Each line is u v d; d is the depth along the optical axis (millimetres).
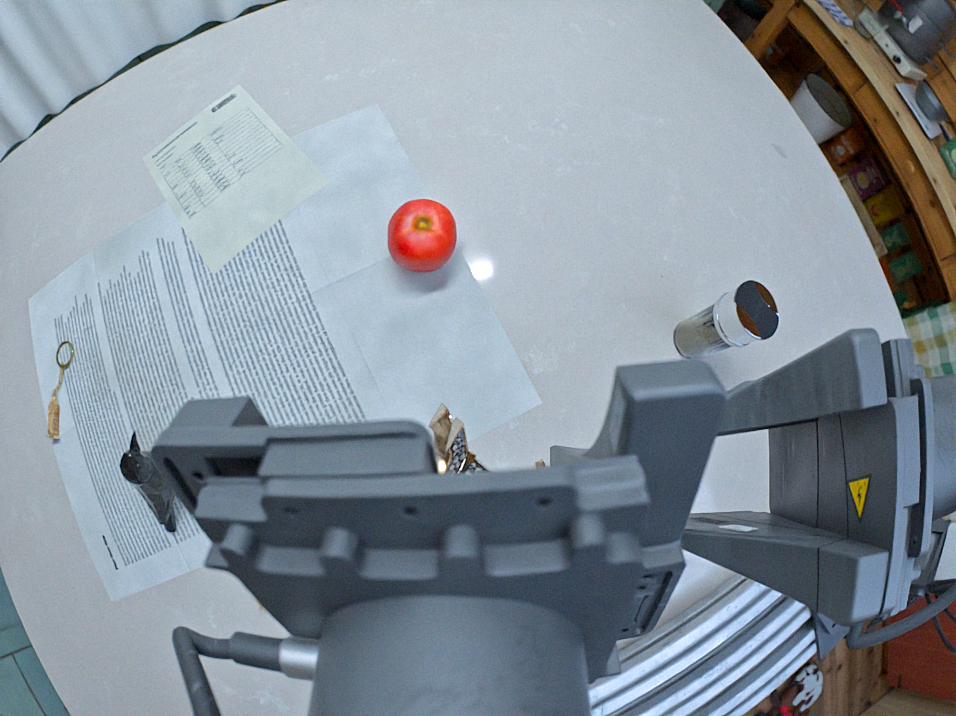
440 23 502
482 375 415
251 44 470
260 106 449
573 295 440
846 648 1167
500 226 447
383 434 77
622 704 326
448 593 72
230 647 85
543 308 434
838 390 95
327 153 444
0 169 394
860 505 94
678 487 93
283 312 406
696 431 84
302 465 74
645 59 531
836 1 792
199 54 460
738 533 127
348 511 68
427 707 56
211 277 404
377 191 440
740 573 122
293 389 394
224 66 458
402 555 73
